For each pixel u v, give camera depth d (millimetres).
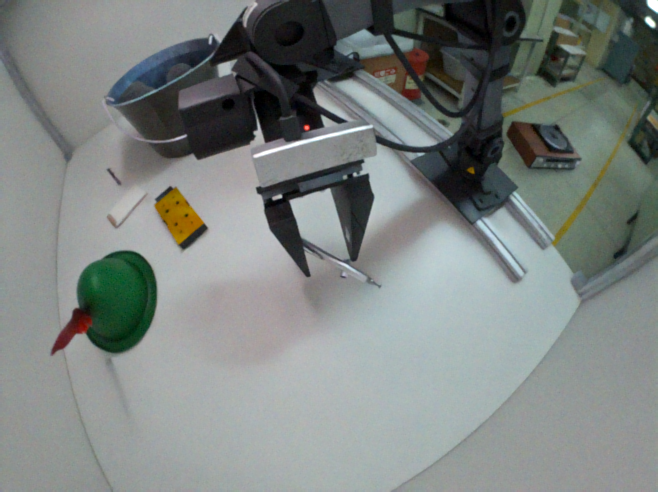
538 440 194
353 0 159
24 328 311
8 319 269
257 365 421
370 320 451
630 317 207
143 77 587
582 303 413
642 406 85
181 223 530
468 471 241
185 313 466
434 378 396
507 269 465
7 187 361
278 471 333
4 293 282
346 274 319
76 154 760
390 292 472
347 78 800
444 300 459
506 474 180
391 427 364
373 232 529
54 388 318
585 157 1764
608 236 1366
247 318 460
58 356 386
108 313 383
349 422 372
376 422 370
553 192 1565
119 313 403
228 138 233
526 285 457
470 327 431
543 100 2183
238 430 367
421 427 359
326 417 378
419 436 351
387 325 445
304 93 238
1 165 336
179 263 515
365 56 1388
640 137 1752
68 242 559
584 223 1431
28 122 479
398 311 455
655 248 218
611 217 1443
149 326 453
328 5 158
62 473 186
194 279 498
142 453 328
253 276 497
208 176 620
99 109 743
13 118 387
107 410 363
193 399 390
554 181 1614
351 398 391
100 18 476
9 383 197
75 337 433
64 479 179
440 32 1938
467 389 381
